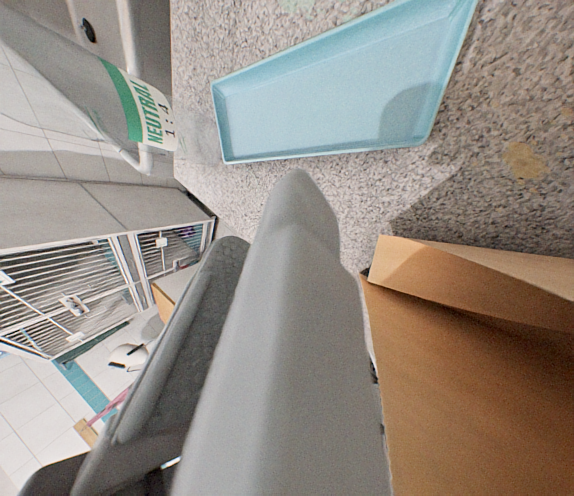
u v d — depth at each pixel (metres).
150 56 0.230
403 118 0.123
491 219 0.128
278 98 0.157
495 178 0.118
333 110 0.141
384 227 0.167
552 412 0.086
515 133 0.105
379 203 0.160
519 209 0.119
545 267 0.063
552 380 0.110
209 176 0.255
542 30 0.087
